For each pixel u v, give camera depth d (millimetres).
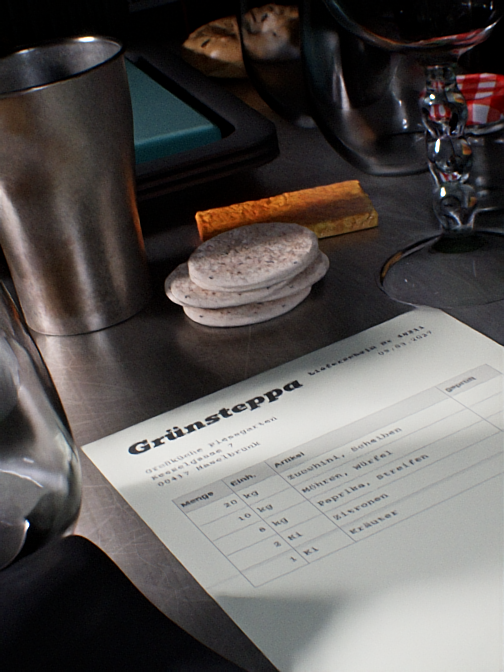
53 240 549
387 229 611
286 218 624
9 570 364
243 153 659
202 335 549
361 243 603
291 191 674
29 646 339
